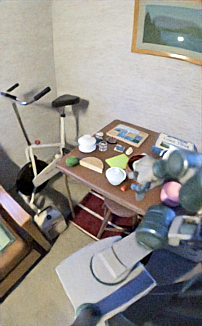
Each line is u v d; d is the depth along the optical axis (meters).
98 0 0.771
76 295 0.377
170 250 1.008
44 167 1.362
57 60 1.328
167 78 0.914
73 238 1.152
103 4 0.780
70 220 1.277
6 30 0.788
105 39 0.969
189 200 0.264
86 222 1.269
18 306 0.662
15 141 1.380
